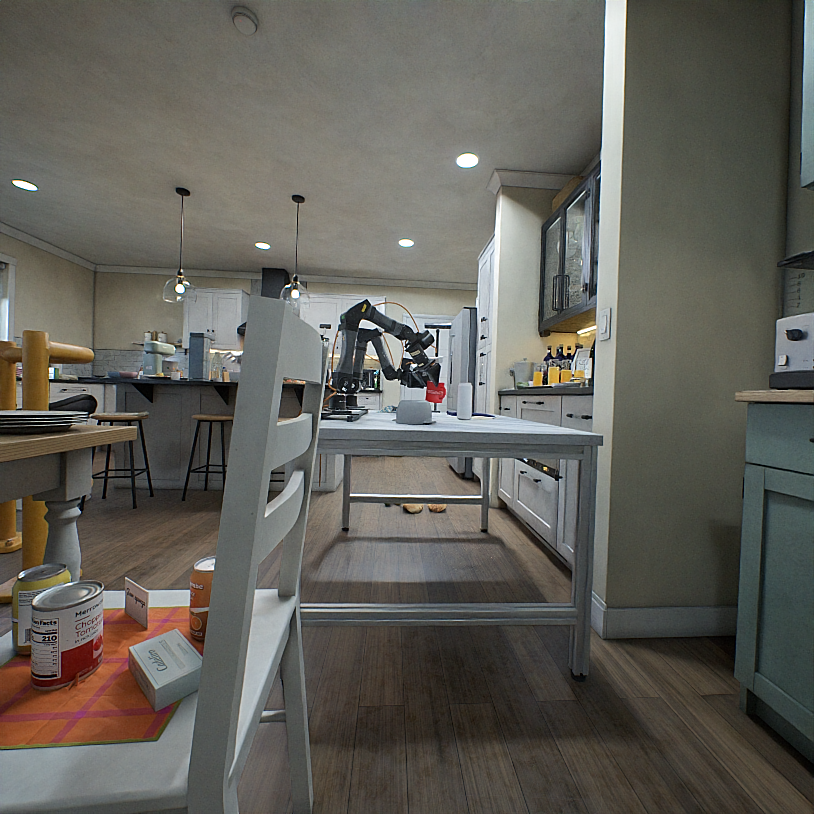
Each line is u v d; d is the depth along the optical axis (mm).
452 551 2103
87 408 2745
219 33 1829
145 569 1772
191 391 3203
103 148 2744
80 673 505
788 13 1395
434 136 2526
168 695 470
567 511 1810
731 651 1307
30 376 1511
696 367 1387
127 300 5472
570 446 1135
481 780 840
